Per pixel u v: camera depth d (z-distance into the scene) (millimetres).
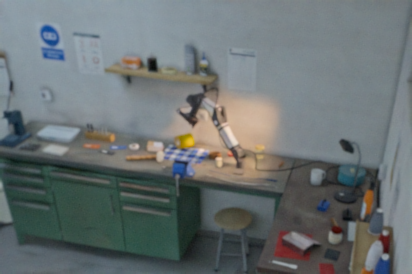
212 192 4231
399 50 3326
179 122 3938
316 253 2879
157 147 3845
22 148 3745
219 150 3917
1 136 4357
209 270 4119
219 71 3651
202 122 3899
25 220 4071
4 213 4427
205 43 3561
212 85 3719
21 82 4029
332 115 3659
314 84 3562
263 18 3390
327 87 3555
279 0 3308
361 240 2203
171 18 3514
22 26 3769
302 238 2910
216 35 3515
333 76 3505
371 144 3718
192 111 3722
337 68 3470
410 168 1997
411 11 3186
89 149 3815
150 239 3912
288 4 3310
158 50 3658
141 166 3634
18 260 4097
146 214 3787
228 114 3819
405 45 3302
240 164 3631
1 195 4331
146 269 4087
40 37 3786
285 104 3685
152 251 3976
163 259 4206
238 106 3767
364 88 3507
